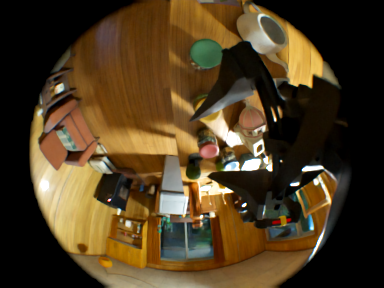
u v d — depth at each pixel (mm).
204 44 80
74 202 644
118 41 270
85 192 1024
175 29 84
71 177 741
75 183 813
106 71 475
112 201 1268
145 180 2033
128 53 422
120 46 328
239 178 97
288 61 94
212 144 231
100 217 1199
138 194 2434
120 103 787
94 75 439
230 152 323
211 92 69
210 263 1093
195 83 194
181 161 405
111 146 1216
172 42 112
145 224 1713
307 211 466
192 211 436
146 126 1051
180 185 1113
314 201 466
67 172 660
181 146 342
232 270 714
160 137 1188
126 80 626
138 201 2270
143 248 1199
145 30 275
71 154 654
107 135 1058
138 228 1583
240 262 956
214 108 86
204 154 256
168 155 1412
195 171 372
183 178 516
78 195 809
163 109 924
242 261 971
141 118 967
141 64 547
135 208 2097
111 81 580
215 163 431
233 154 322
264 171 93
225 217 2018
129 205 2129
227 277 509
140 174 1833
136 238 1394
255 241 1346
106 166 1293
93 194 1244
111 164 1443
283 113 54
